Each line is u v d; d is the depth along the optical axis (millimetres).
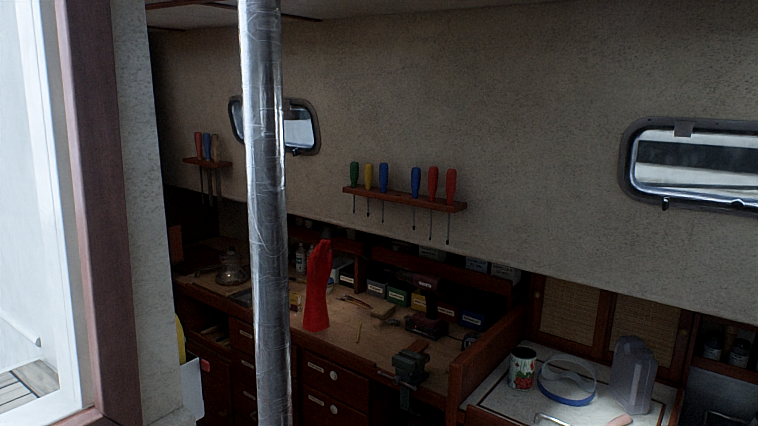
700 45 963
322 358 1739
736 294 1098
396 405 1766
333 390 1728
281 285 423
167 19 1557
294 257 2492
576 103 1142
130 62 535
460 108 1323
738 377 1435
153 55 2075
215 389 2214
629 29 1023
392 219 1628
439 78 1326
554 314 1698
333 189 1740
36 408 580
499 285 1725
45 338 801
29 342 855
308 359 1776
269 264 413
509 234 1385
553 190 1257
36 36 494
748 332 1604
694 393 1510
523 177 1293
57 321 584
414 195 1455
